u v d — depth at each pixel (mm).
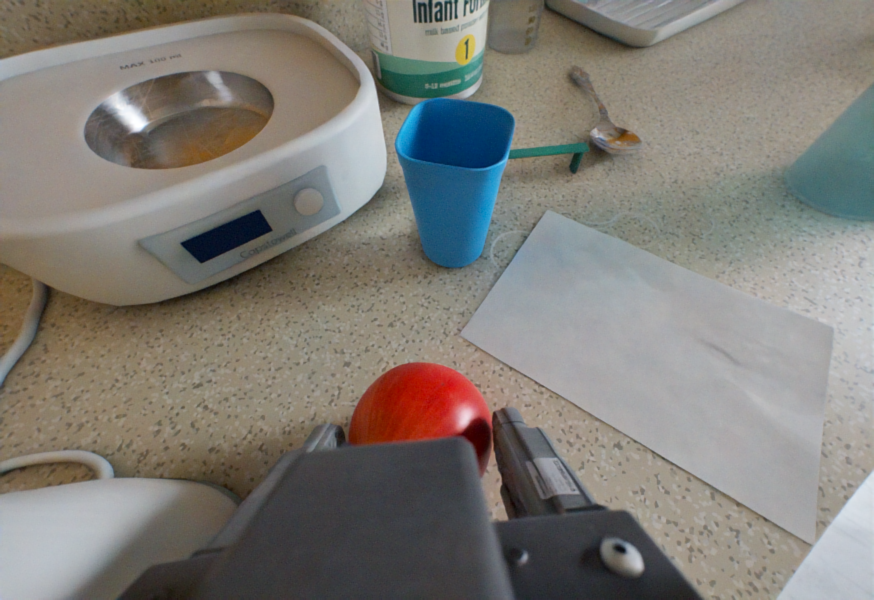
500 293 250
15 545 92
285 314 244
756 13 468
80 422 208
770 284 253
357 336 235
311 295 252
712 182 310
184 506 137
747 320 238
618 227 284
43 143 223
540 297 248
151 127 278
